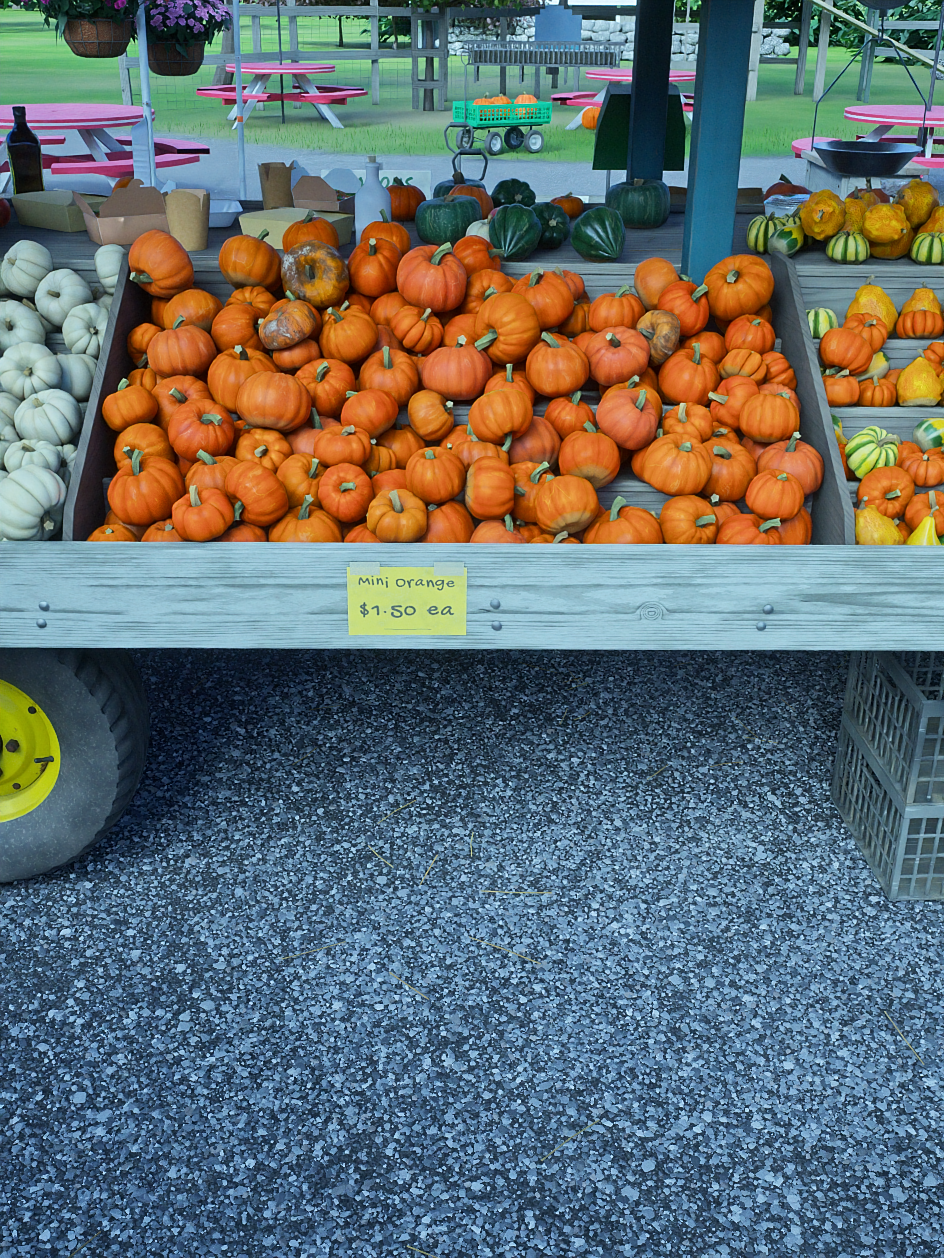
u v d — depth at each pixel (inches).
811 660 149.90
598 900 109.76
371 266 105.26
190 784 125.20
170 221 118.91
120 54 253.44
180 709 138.25
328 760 128.98
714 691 142.35
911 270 111.95
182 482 92.15
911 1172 84.85
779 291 107.89
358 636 90.50
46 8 247.13
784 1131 87.80
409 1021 96.47
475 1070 92.23
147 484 89.94
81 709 102.00
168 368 98.83
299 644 90.69
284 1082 91.27
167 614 89.62
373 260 105.25
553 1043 94.74
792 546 89.24
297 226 113.40
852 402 102.35
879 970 102.38
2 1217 81.04
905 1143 86.85
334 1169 84.41
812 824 120.29
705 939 105.52
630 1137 87.20
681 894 110.63
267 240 121.29
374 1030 95.92
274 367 99.53
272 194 137.94
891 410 102.21
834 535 92.30
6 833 107.65
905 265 112.20
